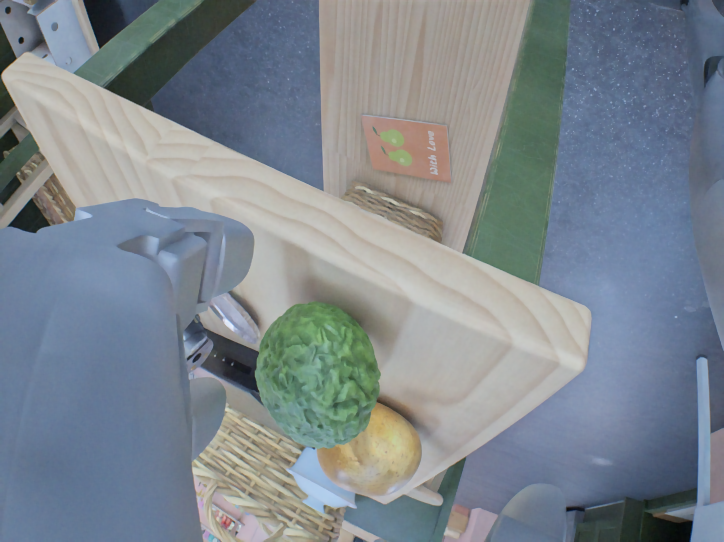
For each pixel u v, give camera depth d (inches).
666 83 31.73
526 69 12.95
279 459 20.77
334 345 6.98
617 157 38.62
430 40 25.10
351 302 7.84
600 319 55.66
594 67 34.07
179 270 3.26
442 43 24.89
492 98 25.92
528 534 2.62
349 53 28.23
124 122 8.43
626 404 68.50
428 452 13.71
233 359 13.72
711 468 59.94
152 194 8.82
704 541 34.29
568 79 35.94
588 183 42.17
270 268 8.43
